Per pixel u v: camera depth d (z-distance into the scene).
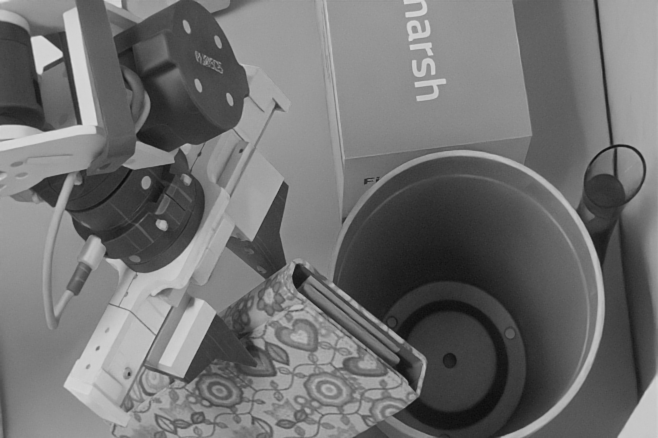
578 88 1.482
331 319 1.082
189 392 1.144
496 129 1.337
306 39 1.489
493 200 1.338
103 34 0.918
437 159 1.287
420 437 1.231
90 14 0.921
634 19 1.373
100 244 1.004
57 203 0.946
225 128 0.950
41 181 0.961
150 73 0.929
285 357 1.102
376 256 1.364
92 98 0.927
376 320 1.105
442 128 1.337
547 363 1.369
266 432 1.154
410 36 1.356
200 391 1.141
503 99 1.343
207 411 1.152
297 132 1.467
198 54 0.949
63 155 0.918
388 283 1.397
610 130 1.490
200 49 0.952
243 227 1.058
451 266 1.413
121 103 0.906
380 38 1.355
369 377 1.097
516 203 1.326
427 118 1.338
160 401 1.157
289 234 1.444
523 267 1.378
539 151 1.466
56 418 1.401
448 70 1.349
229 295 1.429
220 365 1.120
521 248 1.368
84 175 0.967
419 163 1.285
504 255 1.384
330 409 1.125
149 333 1.035
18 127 0.904
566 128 1.472
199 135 0.948
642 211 1.383
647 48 1.334
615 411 1.409
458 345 1.407
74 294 1.000
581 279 1.298
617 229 1.450
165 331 1.042
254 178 1.059
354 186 1.379
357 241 1.311
